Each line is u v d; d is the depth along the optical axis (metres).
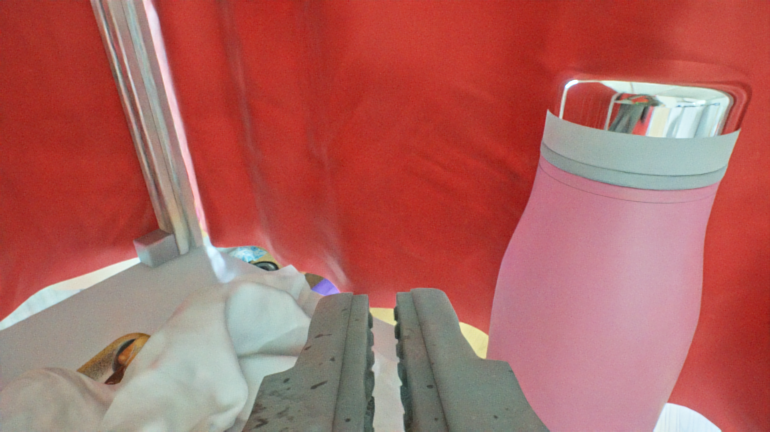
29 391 0.198
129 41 0.353
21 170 0.358
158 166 0.401
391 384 0.262
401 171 0.305
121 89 0.376
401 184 0.310
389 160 0.303
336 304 0.082
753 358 0.231
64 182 0.381
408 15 0.258
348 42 0.271
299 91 0.327
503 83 0.249
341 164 0.314
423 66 0.268
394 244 0.334
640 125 0.111
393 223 0.326
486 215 0.293
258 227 0.448
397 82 0.277
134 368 0.217
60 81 0.355
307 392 0.052
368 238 0.334
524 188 0.261
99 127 0.383
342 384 0.055
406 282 0.349
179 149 0.415
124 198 0.417
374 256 0.341
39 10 0.332
